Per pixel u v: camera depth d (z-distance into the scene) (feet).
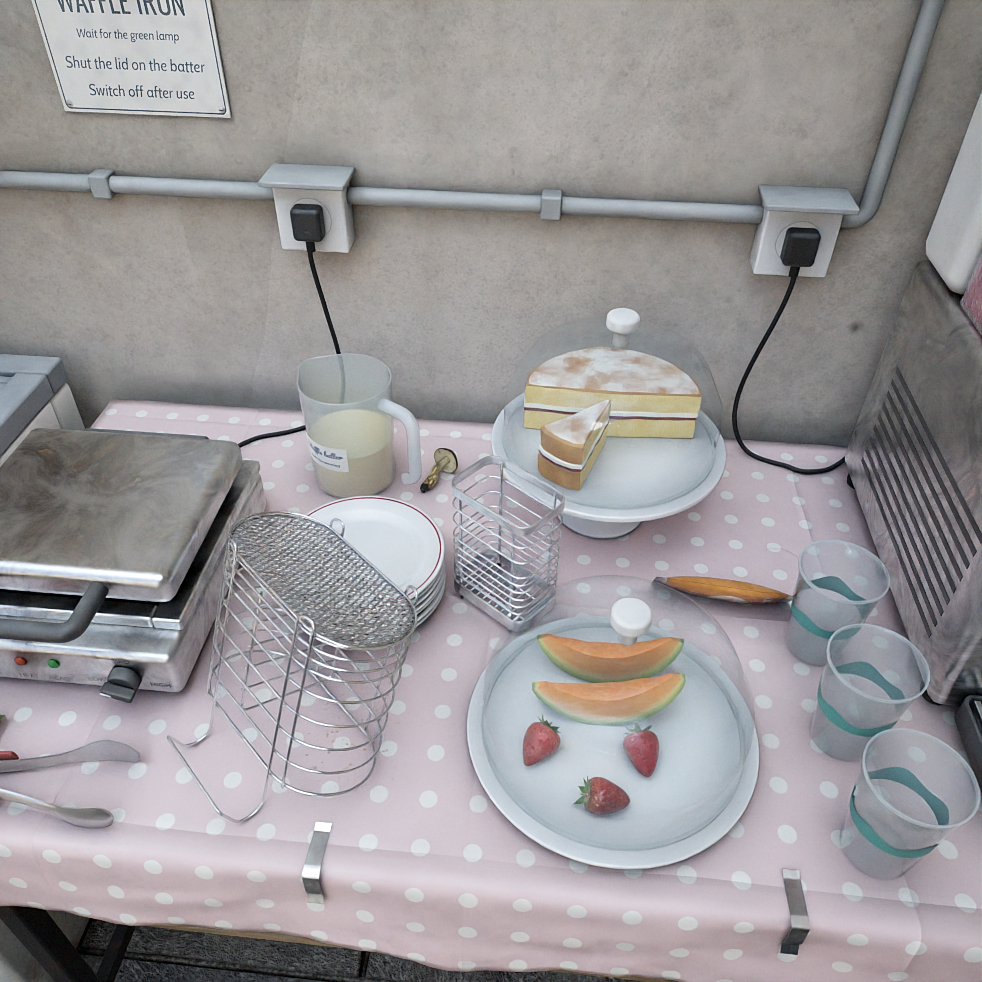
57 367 3.772
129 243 3.580
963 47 2.803
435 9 2.886
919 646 2.752
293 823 2.407
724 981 2.393
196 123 3.221
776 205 3.007
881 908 2.233
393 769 2.538
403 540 3.032
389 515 3.106
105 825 2.374
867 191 3.079
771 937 2.264
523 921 2.318
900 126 2.911
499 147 3.166
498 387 3.870
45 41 3.067
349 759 2.564
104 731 2.629
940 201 3.134
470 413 3.982
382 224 3.411
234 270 3.614
